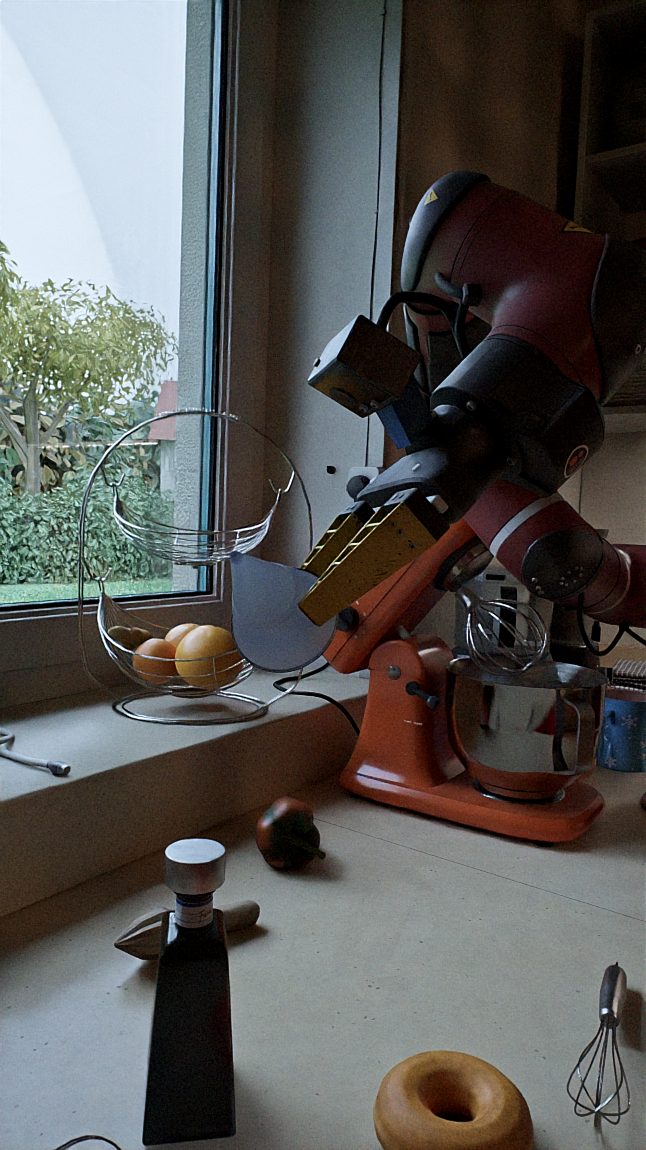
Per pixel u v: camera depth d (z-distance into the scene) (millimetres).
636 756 1311
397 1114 492
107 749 936
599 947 761
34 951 717
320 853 882
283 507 1510
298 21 1447
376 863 929
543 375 487
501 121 1620
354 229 1393
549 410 476
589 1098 523
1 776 829
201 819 995
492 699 1006
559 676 1171
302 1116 532
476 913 818
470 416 490
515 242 529
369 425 1377
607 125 1925
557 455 474
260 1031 618
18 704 1130
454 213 548
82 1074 563
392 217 1334
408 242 589
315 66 1428
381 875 898
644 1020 650
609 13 1769
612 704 1319
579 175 1820
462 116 1481
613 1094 519
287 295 1485
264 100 1456
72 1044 595
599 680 1097
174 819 955
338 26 1397
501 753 1009
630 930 796
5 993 654
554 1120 537
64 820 822
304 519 1481
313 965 712
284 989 674
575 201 1827
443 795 1065
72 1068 569
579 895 867
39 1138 505
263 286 1492
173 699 1199
